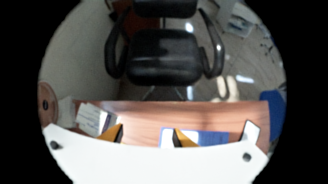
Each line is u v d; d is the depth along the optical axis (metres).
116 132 0.088
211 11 1.820
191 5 0.571
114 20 0.771
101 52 0.758
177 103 0.364
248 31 1.297
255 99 1.158
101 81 0.807
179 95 1.043
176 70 0.644
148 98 1.147
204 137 0.324
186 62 0.660
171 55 0.676
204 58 0.749
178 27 1.522
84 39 0.504
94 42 0.629
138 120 0.345
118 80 1.160
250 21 1.044
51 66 0.278
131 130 0.334
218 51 0.521
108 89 0.944
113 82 1.054
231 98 1.158
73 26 0.356
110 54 0.524
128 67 0.656
